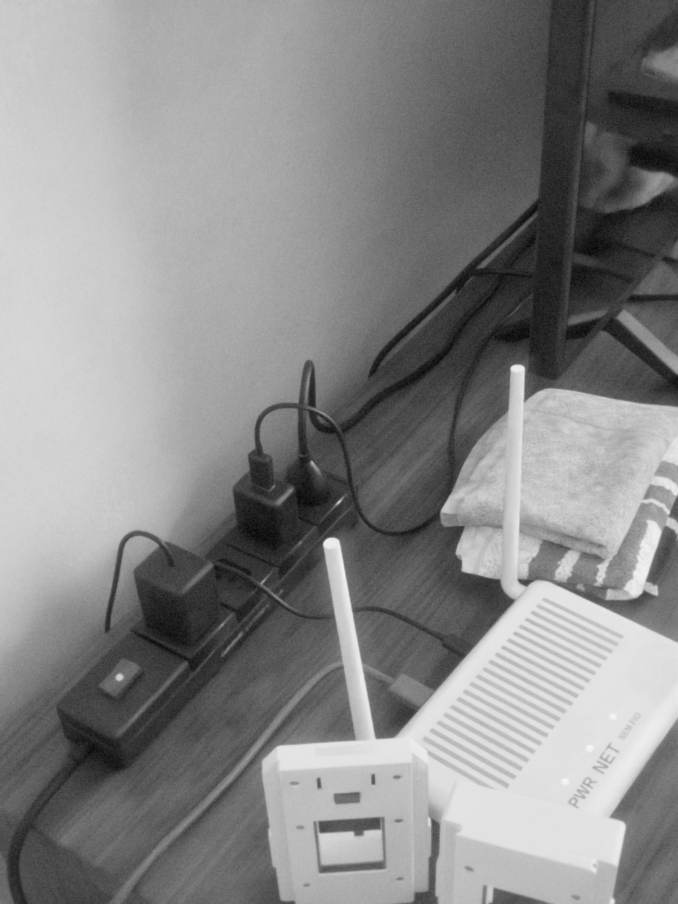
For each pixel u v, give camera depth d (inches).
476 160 46.42
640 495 33.16
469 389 40.14
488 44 44.06
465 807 22.65
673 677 29.55
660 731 28.73
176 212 32.45
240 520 33.03
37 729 30.57
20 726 30.66
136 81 29.50
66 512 32.83
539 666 29.93
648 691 29.27
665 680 29.49
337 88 36.86
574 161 32.16
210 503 38.77
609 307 38.53
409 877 26.08
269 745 29.97
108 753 29.23
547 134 32.09
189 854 27.83
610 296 38.24
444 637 31.36
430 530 35.33
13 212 27.60
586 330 37.40
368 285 42.63
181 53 30.51
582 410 36.25
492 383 40.33
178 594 29.34
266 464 31.54
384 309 44.23
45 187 28.16
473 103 44.63
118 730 28.74
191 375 35.54
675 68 36.13
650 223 39.14
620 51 32.05
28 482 31.13
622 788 27.68
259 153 34.66
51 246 28.97
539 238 34.12
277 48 33.72
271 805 24.52
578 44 30.16
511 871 22.38
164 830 28.32
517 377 28.48
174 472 36.49
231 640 31.66
